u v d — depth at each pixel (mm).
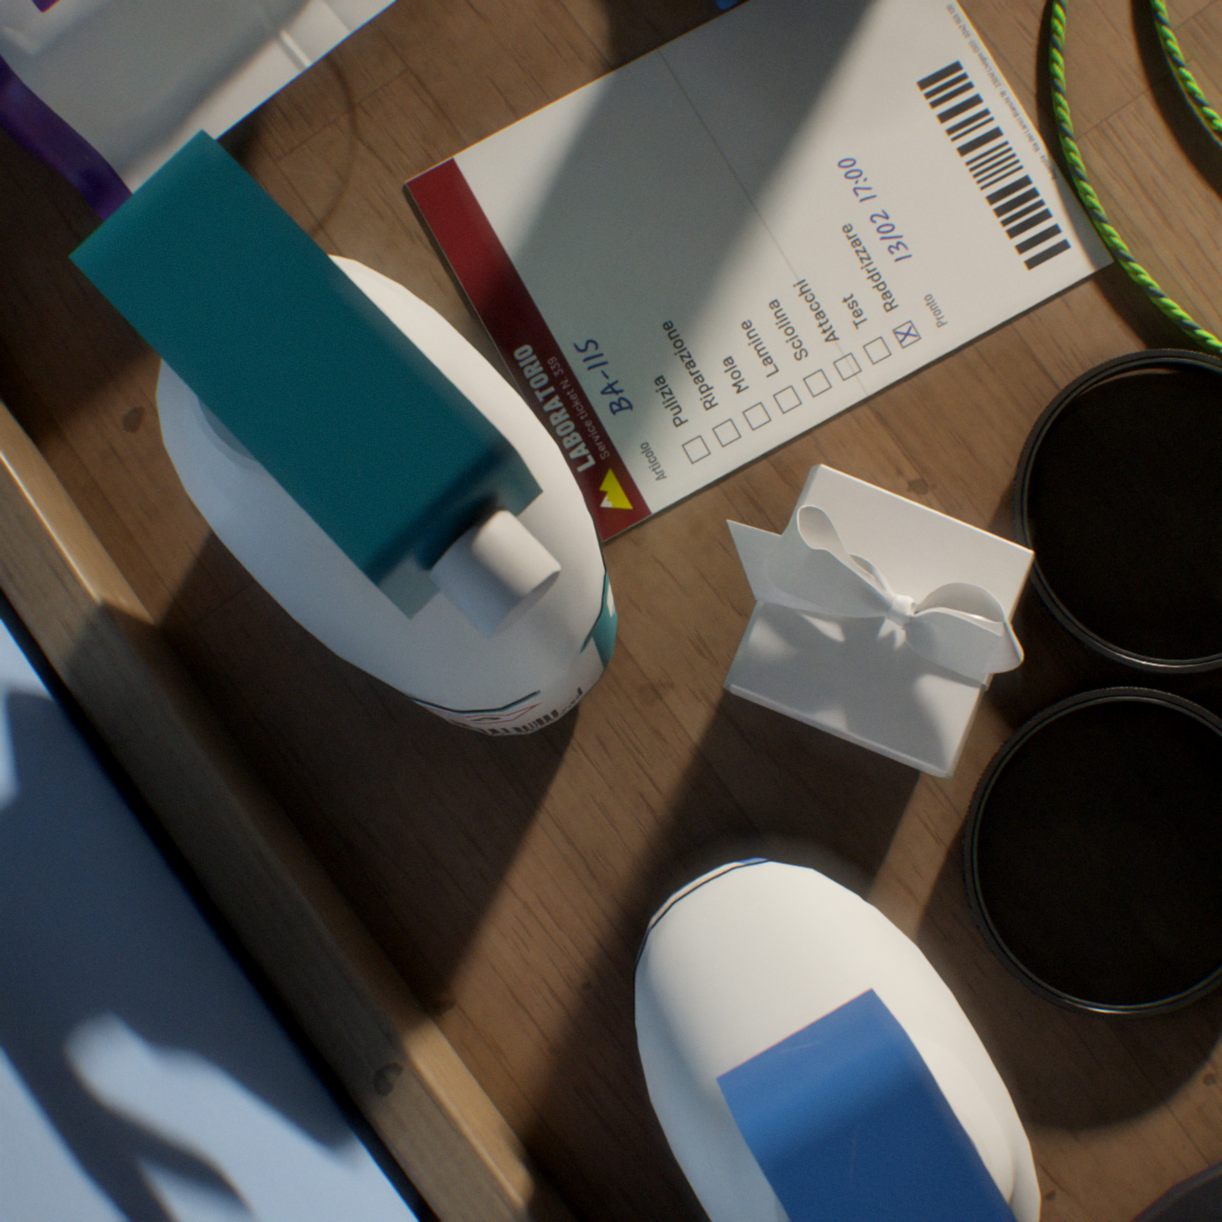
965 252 581
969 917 565
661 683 572
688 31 588
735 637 573
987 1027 562
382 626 422
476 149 585
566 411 578
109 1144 334
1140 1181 557
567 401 578
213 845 510
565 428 578
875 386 577
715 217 582
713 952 430
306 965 507
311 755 571
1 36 540
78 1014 366
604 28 589
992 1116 372
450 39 589
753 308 580
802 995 406
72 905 409
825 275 581
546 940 566
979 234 581
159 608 576
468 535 311
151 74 557
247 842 510
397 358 311
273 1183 408
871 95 585
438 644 431
